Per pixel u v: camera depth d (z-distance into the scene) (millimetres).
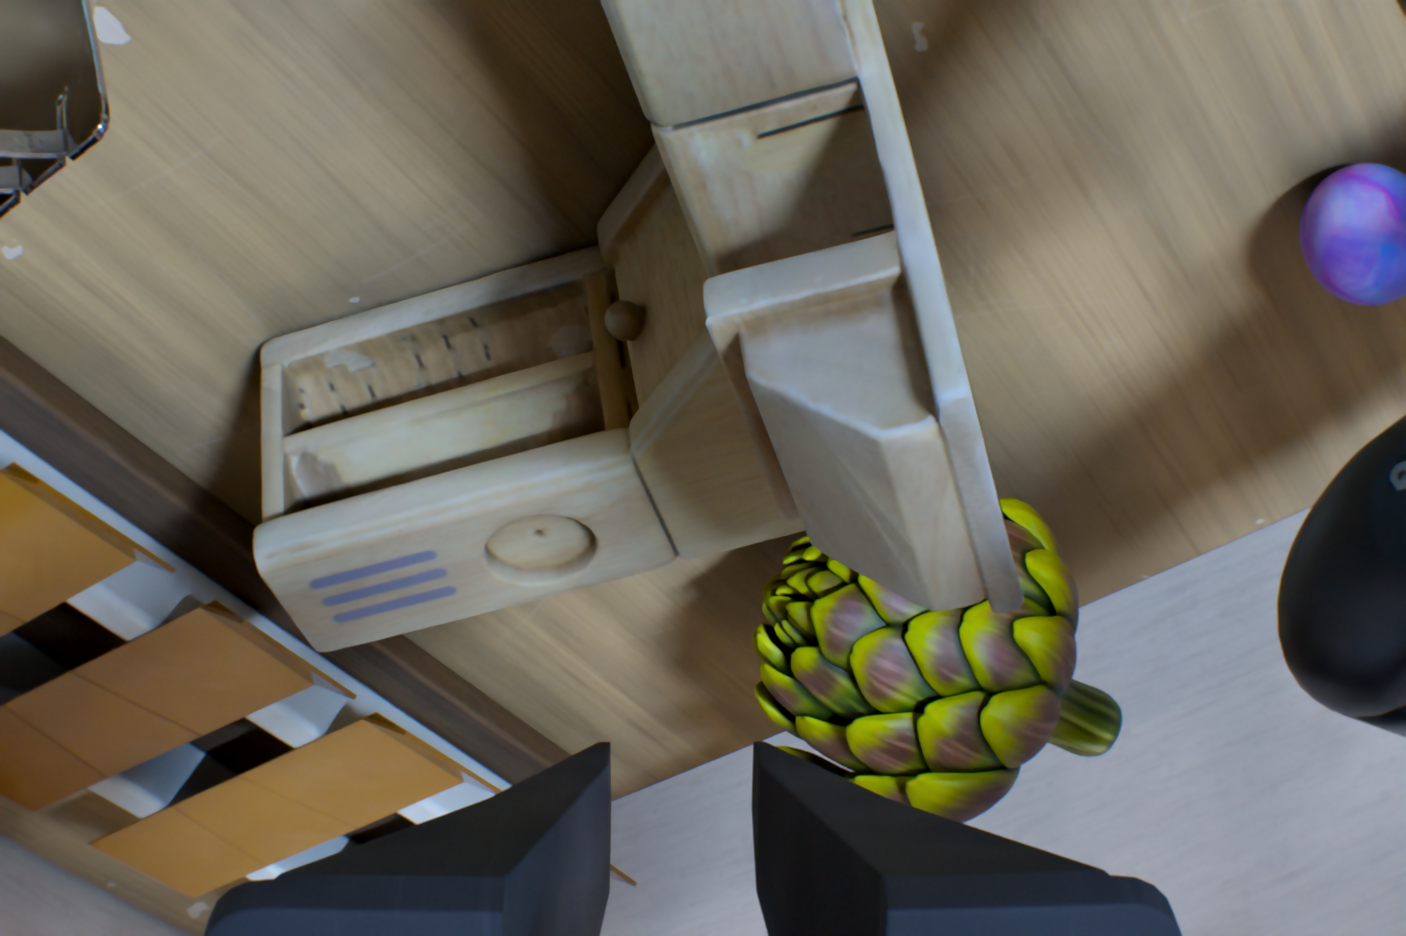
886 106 381
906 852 208
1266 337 582
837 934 218
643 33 374
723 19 373
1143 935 194
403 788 628
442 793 648
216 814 627
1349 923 784
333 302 524
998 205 528
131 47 452
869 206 414
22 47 345
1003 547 374
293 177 489
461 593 499
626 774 722
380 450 504
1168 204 535
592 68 476
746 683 686
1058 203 530
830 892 220
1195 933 816
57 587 529
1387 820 797
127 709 577
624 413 485
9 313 510
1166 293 562
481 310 517
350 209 500
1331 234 514
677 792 980
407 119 480
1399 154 530
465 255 517
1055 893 195
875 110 381
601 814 253
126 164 478
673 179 406
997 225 533
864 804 232
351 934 193
